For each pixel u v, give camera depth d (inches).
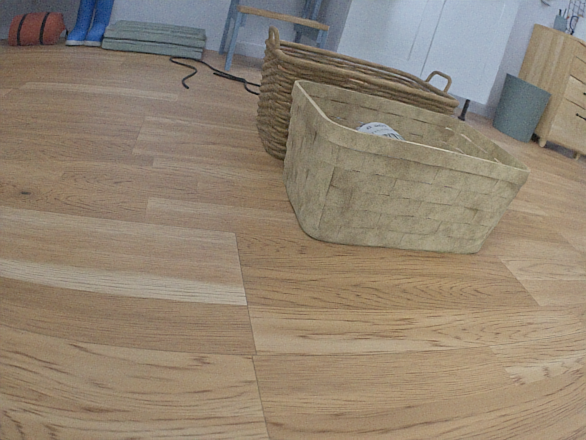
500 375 17.35
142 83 41.33
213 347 14.84
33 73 37.26
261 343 15.73
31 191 19.24
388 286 21.44
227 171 27.96
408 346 17.78
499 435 14.08
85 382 11.45
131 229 19.45
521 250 30.23
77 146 25.19
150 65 49.28
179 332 14.94
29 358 11.08
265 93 33.27
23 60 41.55
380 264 23.09
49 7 54.71
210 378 13.56
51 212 18.39
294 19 54.48
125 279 16.39
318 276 20.58
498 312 21.93
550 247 32.63
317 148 21.16
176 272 17.82
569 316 23.48
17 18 45.44
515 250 29.89
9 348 10.91
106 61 47.00
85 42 52.63
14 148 22.43
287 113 29.80
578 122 77.70
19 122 25.90
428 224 24.33
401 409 14.53
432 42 62.10
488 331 20.15
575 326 22.59
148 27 56.32
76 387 11.11
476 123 76.09
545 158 69.88
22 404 9.36
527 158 63.22
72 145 25.12
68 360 11.88
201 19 65.71
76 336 12.92
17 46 48.50
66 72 39.61
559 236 35.77
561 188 53.42
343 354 16.40
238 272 19.12
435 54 63.32
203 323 15.73
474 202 24.13
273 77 30.03
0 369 9.94
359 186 21.47
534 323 21.82
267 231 22.86
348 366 15.88
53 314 13.27
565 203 47.04
